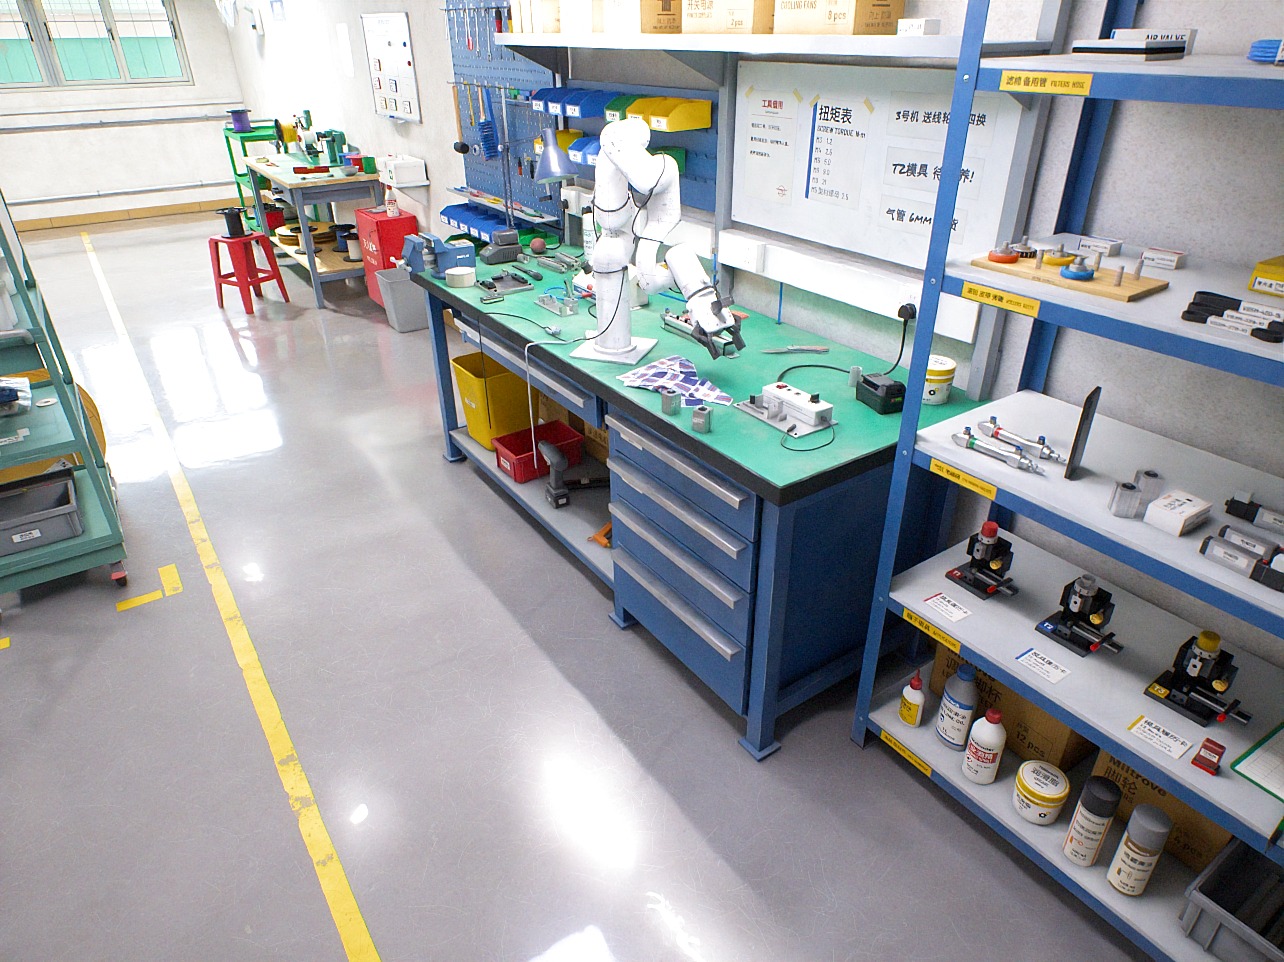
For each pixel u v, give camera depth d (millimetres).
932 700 2079
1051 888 1755
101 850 1857
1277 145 1413
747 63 2337
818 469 1700
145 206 8030
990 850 1837
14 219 7500
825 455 1755
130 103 7628
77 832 1899
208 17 7720
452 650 2441
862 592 2146
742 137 2439
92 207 7794
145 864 1825
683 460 1903
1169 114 1534
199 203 8273
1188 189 1543
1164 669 1627
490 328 2643
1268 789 1367
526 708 2231
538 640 2477
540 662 2391
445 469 3437
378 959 1634
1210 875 1526
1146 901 1601
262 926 1697
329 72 5625
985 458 1609
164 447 3639
